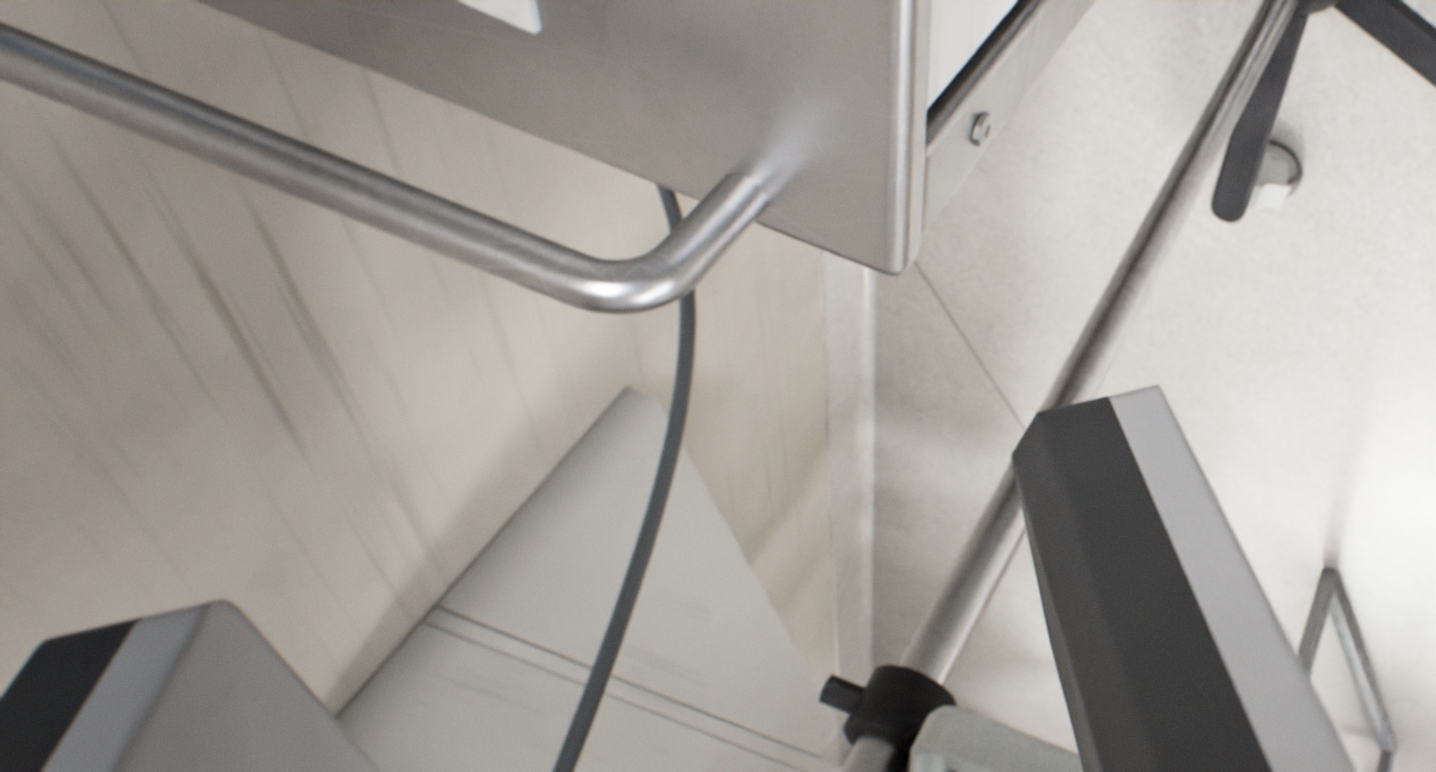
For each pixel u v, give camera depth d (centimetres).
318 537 82.9
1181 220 78.0
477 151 83.9
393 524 90.1
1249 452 169.8
